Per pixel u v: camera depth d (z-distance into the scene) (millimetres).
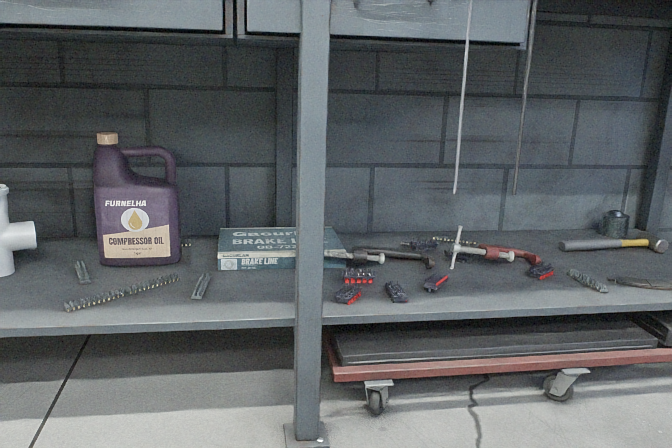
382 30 927
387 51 1484
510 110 1689
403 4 921
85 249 1458
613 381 1347
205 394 1245
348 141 1638
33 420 1133
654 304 1237
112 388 1254
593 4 1577
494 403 1246
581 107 1723
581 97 1715
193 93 1537
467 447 1098
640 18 1677
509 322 1352
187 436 1103
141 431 1113
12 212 1543
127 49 1482
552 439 1129
